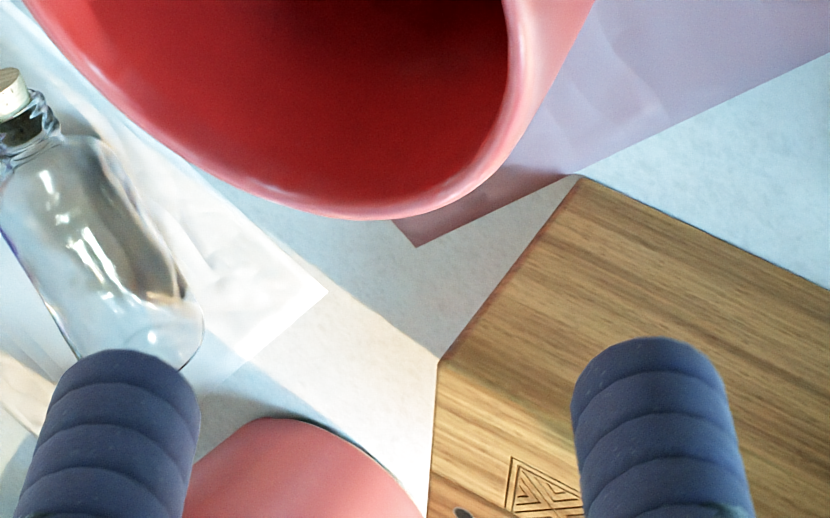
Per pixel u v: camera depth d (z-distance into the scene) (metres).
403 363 0.513
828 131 0.359
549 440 0.380
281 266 0.514
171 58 0.328
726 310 0.388
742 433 0.369
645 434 0.149
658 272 0.395
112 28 0.326
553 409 0.375
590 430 0.155
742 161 0.380
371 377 0.528
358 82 0.325
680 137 0.386
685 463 0.145
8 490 0.757
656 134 0.390
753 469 0.364
